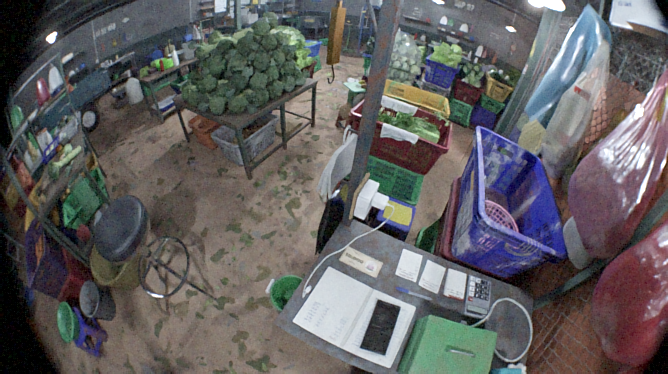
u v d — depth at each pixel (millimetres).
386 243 731
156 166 1731
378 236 747
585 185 382
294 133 2195
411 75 2223
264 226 1511
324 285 593
